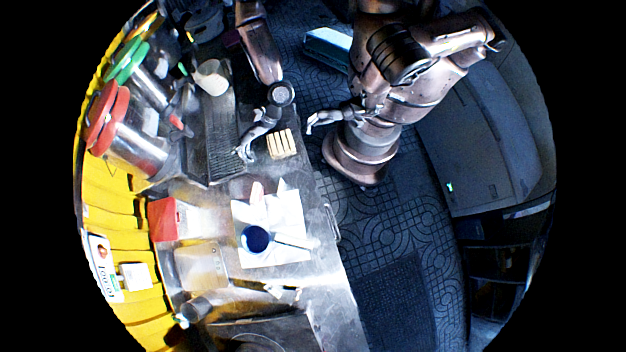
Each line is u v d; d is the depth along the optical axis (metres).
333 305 0.574
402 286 1.319
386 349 1.157
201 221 0.653
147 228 0.552
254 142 0.732
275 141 0.723
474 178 1.057
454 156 1.221
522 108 0.817
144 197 0.584
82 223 0.117
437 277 1.325
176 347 0.367
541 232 0.493
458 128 1.096
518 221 0.935
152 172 0.452
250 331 0.485
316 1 2.339
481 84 0.826
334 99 1.767
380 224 1.466
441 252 1.383
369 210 1.497
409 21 0.389
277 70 0.428
